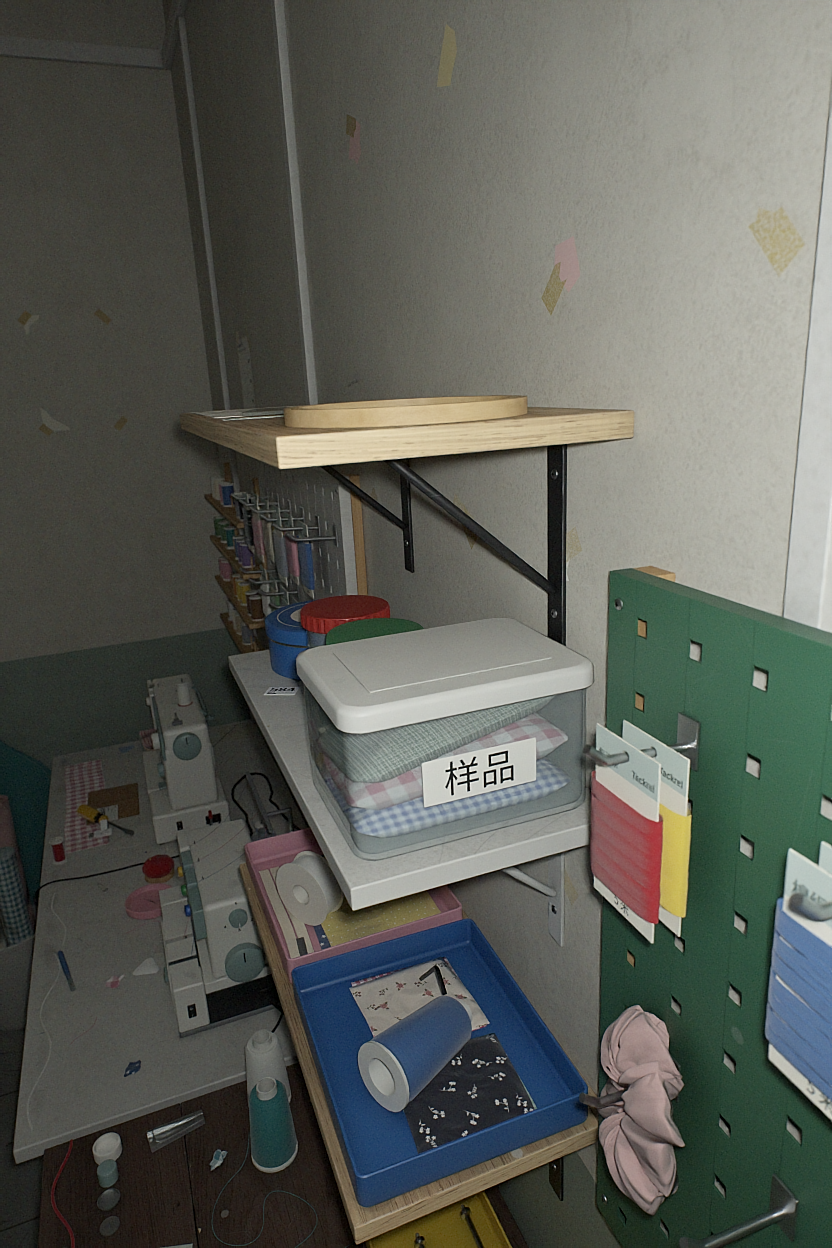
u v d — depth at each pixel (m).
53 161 2.094
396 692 0.558
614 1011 0.616
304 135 1.122
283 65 1.133
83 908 1.692
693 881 0.498
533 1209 0.933
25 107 2.044
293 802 2.072
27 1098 1.245
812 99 0.376
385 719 0.539
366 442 0.469
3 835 2.333
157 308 2.269
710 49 0.428
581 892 0.705
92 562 2.382
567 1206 0.840
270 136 1.293
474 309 0.725
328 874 0.956
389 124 0.840
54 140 2.083
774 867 0.430
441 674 0.584
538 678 0.577
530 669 0.588
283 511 1.432
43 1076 1.283
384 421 0.496
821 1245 0.442
